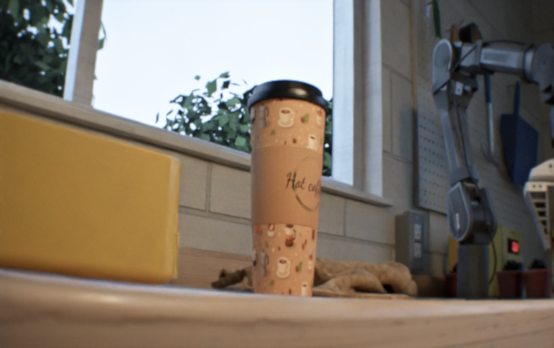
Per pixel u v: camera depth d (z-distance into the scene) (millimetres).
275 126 469
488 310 166
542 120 2401
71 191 180
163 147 886
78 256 180
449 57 1001
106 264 187
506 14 2179
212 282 837
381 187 1329
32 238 168
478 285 902
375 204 1302
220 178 967
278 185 461
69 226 178
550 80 758
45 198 173
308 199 466
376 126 1368
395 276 718
